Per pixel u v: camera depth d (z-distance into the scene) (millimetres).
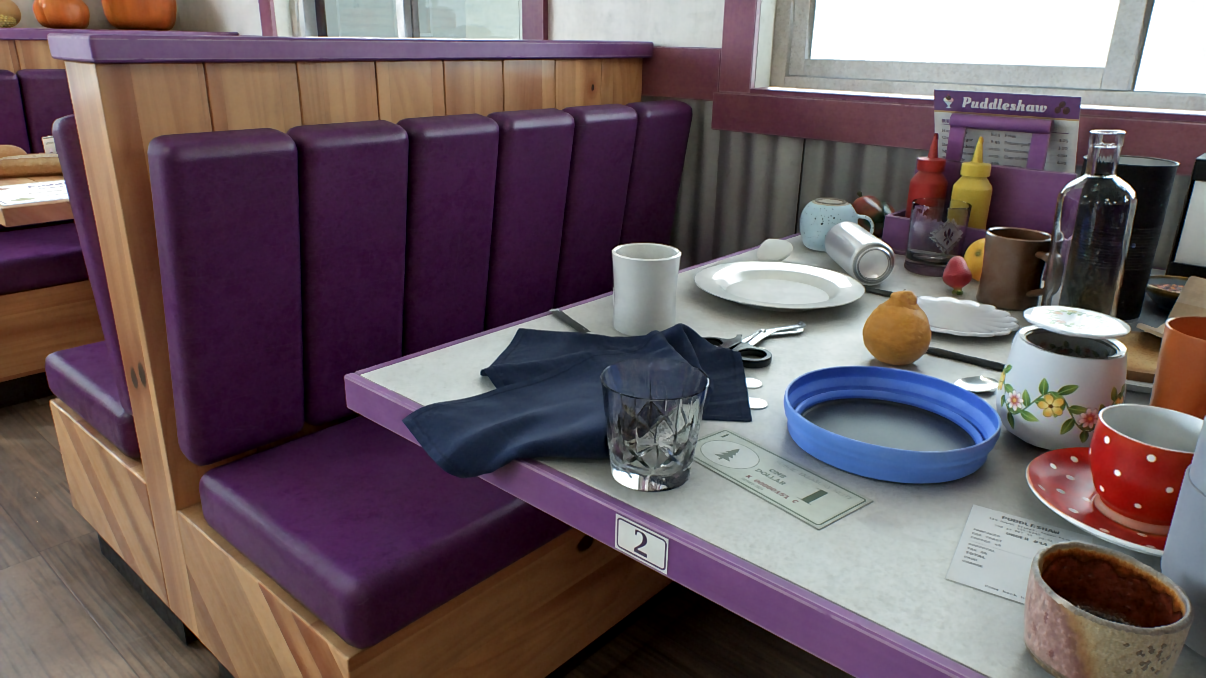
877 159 1607
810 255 1363
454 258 1459
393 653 1070
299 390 1323
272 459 1279
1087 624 431
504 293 1591
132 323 1245
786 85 1767
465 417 761
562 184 1594
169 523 1363
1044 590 451
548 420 728
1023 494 652
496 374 835
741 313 1069
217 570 1257
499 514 1150
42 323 2455
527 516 1178
